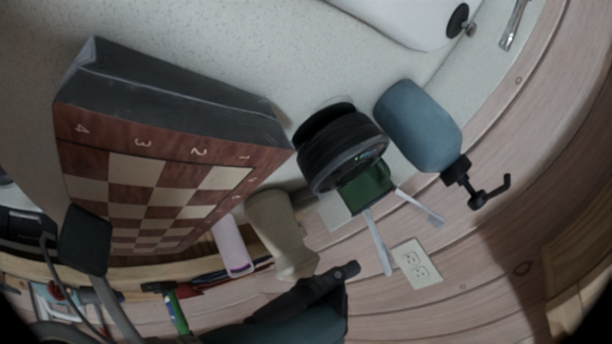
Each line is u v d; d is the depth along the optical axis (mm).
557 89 123
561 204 96
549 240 94
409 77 235
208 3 80
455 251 224
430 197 281
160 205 94
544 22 126
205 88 98
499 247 165
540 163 141
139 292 457
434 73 272
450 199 252
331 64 151
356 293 368
